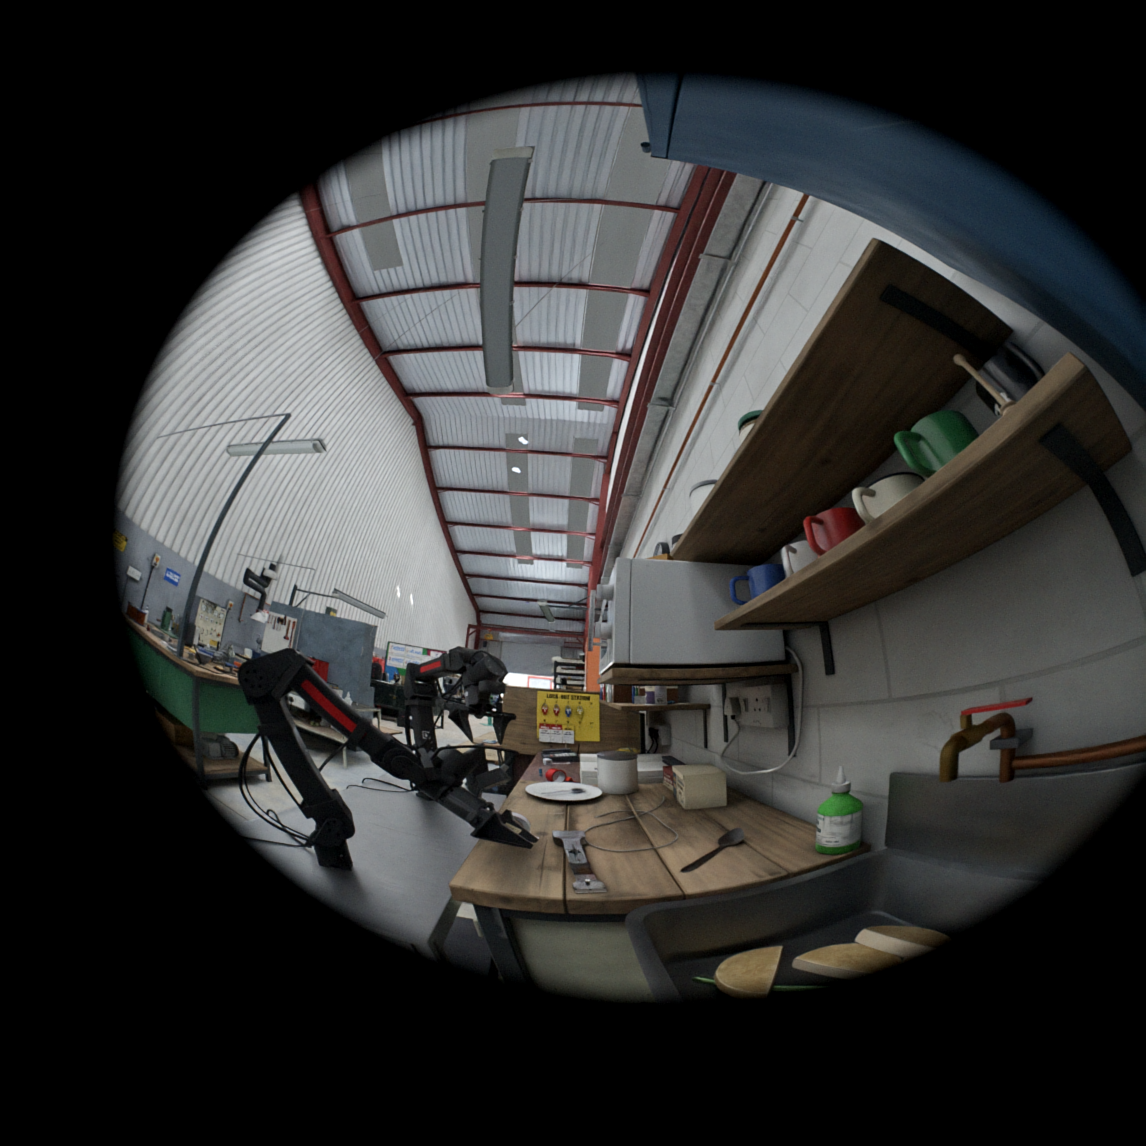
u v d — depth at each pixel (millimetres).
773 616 573
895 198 106
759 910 204
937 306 247
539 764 1550
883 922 140
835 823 336
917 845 238
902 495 345
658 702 1152
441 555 12437
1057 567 231
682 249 2651
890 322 285
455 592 14308
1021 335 232
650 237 3658
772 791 656
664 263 4008
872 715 465
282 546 3884
